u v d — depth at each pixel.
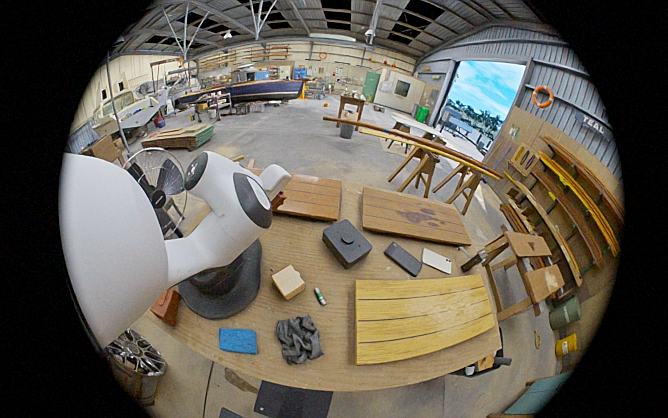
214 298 0.332
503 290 1.212
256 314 0.345
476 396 0.430
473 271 0.544
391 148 3.243
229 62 8.123
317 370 0.273
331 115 4.471
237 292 0.368
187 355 0.483
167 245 0.128
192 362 0.465
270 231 0.540
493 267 1.358
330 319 0.378
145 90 2.749
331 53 8.391
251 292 0.377
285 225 0.570
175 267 0.123
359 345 0.308
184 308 0.278
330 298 0.421
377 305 0.390
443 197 2.293
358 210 0.687
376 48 7.919
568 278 0.765
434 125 7.088
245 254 0.447
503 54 1.691
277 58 8.599
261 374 0.234
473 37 2.633
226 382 0.471
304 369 0.269
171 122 3.560
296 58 8.731
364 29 5.760
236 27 4.535
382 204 0.683
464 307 0.393
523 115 1.887
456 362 0.284
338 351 0.317
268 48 7.444
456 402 0.446
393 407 0.510
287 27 5.821
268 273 0.436
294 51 8.182
